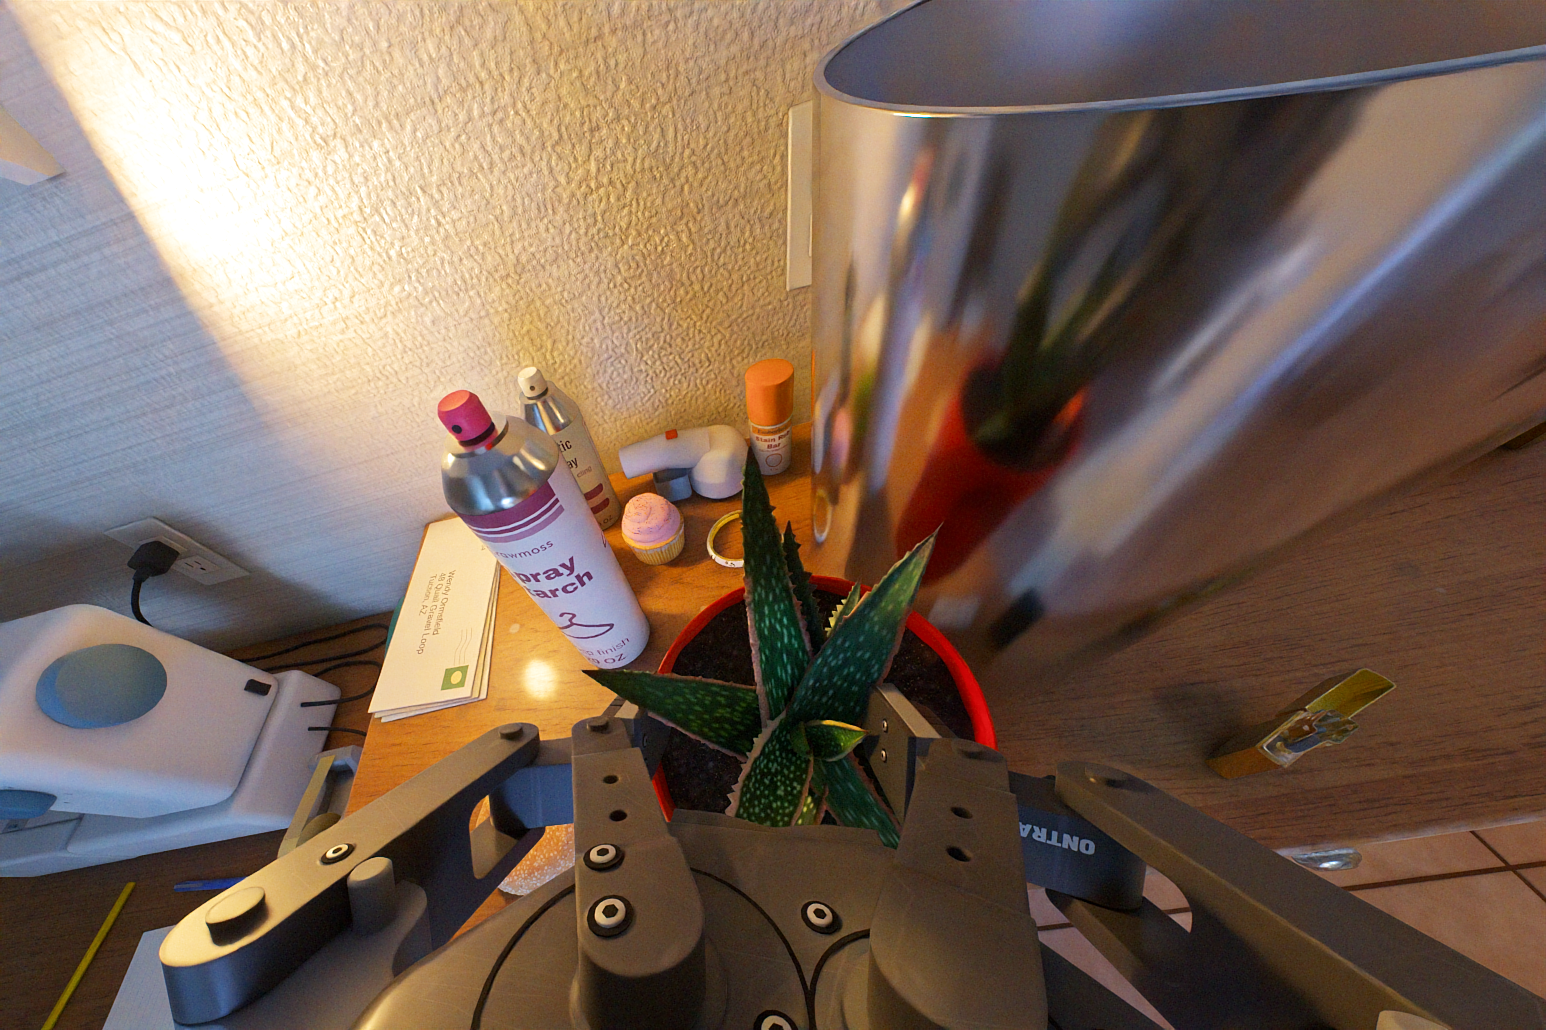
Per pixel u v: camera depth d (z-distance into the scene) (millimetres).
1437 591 275
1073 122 79
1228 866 53
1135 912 69
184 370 377
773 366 389
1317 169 69
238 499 490
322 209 305
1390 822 224
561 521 236
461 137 285
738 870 56
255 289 337
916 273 117
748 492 93
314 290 342
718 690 129
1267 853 55
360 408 423
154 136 269
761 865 57
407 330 373
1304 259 77
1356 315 80
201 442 431
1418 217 69
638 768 70
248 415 415
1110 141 78
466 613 438
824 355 178
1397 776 233
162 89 255
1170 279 86
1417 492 310
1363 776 236
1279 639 279
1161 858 58
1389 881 794
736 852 59
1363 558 294
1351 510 122
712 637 177
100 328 345
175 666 430
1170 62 184
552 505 226
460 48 256
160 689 398
